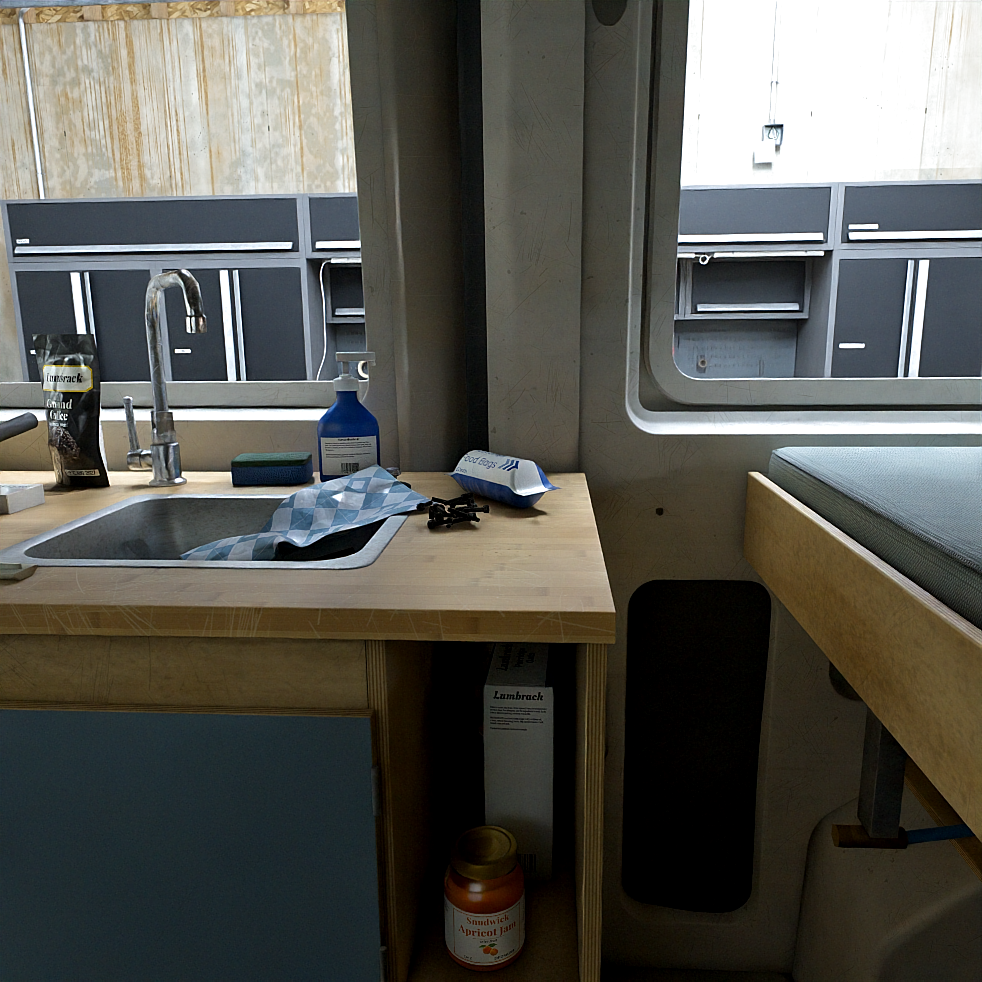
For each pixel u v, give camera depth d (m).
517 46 0.972
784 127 4.491
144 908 0.653
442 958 0.730
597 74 0.990
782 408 1.178
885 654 0.645
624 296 1.068
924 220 3.990
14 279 4.351
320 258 4.261
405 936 0.700
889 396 1.146
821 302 4.226
